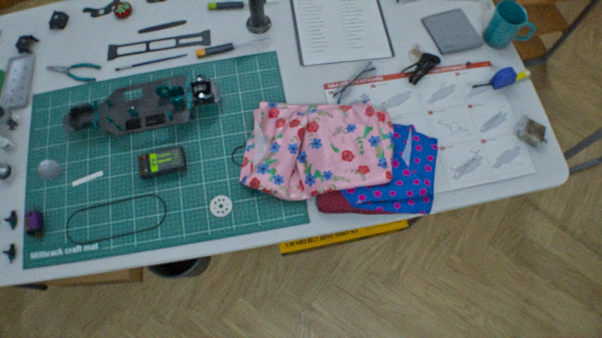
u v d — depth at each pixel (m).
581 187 1.597
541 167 0.834
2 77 0.887
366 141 0.801
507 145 0.849
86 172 0.816
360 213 0.785
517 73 0.910
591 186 1.599
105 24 0.963
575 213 1.555
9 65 0.912
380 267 1.477
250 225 0.781
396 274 1.468
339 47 0.935
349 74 0.912
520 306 1.422
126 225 0.777
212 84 0.837
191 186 0.808
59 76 0.907
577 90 1.775
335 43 0.939
